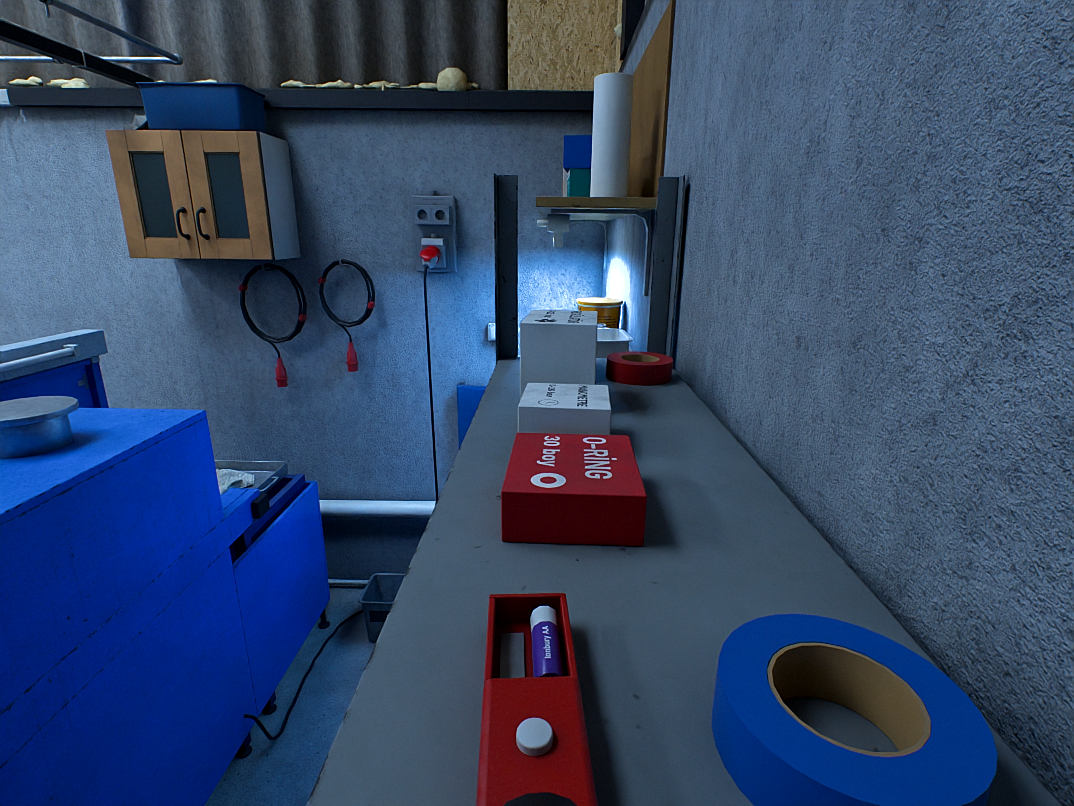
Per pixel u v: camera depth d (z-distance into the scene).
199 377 2.535
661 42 1.103
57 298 2.444
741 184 0.640
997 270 0.270
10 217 2.349
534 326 0.654
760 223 0.580
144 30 2.196
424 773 0.227
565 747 0.211
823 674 0.262
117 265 2.397
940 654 0.305
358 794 0.218
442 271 2.346
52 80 2.199
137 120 2.074
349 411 2.567
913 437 0.330
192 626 1.546
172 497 1.455
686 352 0.886
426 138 2.229
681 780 0.225
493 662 0.270
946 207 0.306
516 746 0.211
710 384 0.751
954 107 0.301
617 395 0.763
